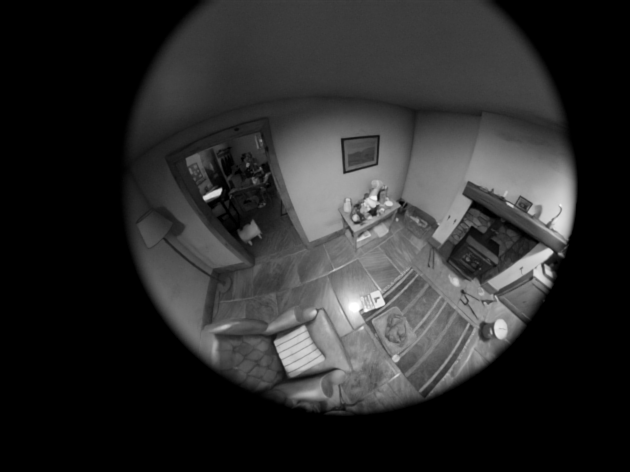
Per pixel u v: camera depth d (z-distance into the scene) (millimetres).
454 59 192
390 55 290
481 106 507
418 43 186
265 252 1582
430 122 1523
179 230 490
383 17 118
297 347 319
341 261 1561
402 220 2221
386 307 896
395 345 392
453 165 1368
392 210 1552
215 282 769
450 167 1423
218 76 183
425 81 467
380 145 1601
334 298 1056
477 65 155
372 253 1653
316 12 103
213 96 280
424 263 1323
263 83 405
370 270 1397
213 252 853
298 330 455
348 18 130
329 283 1246
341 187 1563
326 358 291
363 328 704
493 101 325
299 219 1429
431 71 336
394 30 157
